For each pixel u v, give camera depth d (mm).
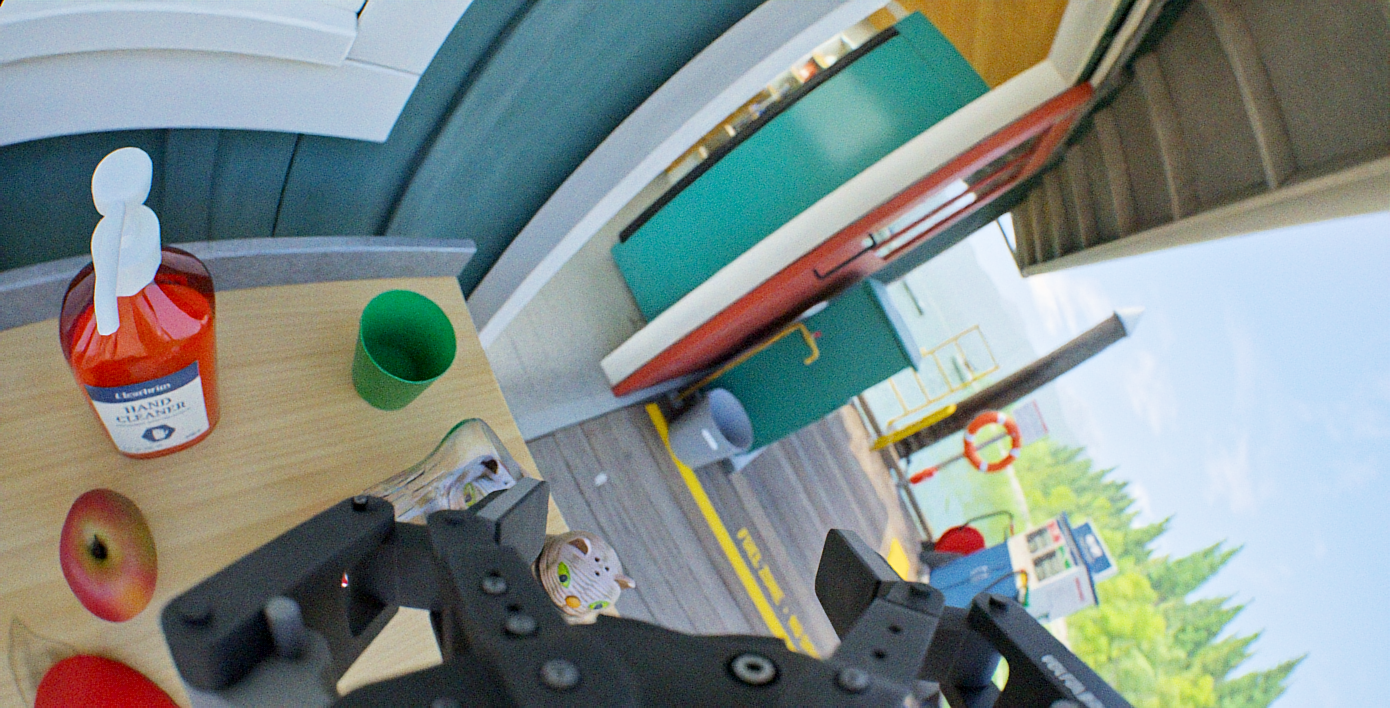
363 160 311
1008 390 4134
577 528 1415
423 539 77
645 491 1757
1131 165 1348
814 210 1405
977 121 1114
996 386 4236
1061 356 3828
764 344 1944
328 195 314
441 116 328
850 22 359
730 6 373
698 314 1658
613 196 489
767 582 2063
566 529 347
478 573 56
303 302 239
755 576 2016
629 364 1835
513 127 398
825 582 121
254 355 196
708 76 405
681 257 2136
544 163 481
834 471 3385
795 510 2620
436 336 285
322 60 170
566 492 1454
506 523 90
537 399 1543
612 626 61
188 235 198
